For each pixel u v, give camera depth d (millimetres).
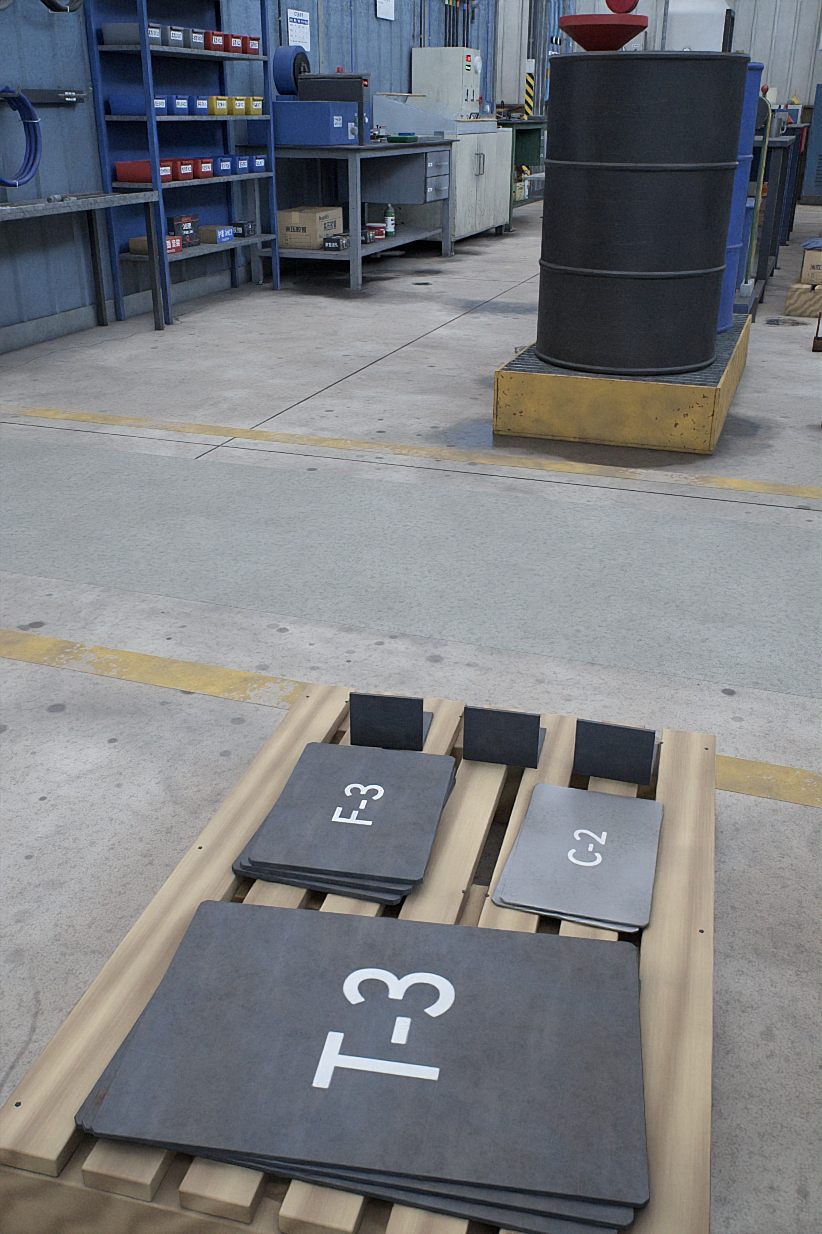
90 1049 1020
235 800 1388
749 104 3694
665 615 2240
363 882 1217
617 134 3094
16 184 4352
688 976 1110
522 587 2368
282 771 1450
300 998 1055
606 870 1252
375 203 7915
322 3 6888
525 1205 864
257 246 6342
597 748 1424
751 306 4838
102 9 4869
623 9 3774
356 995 1059
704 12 11700
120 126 5111
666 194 3136
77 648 2088
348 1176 888
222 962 1099
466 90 8475
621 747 1413
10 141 4481
